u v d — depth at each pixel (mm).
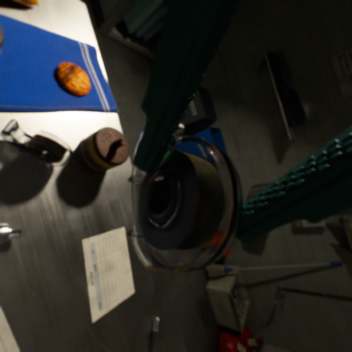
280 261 2115
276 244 2110
